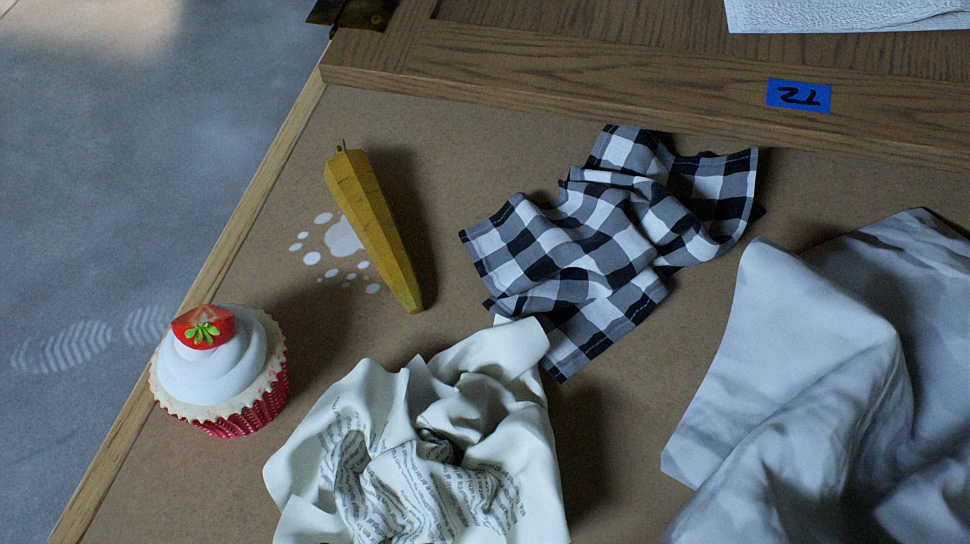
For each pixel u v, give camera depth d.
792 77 0.486
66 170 1.804
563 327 0.454
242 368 0.393
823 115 0.466
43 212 1.734
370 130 0.558
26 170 1.810
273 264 0.493
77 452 1.403
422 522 0.367
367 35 0.529
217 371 0.388
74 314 1.574
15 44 2.076
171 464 0.420
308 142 0.554
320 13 0.543
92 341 1.535
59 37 2.085
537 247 0.462
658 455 0.410
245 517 0.401
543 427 0.377
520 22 0.537
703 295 0.465
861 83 0.480
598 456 0.411
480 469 0.387
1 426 1.440
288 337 0.462
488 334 0.429
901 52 0.501
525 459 0.380
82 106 1.927
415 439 0.388
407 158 0.540
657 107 0.477
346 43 0.525
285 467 0.391
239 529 0.398
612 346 0.448
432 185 0.525
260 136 1.839
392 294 0.476
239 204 0.523
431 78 0.501
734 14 0.526
